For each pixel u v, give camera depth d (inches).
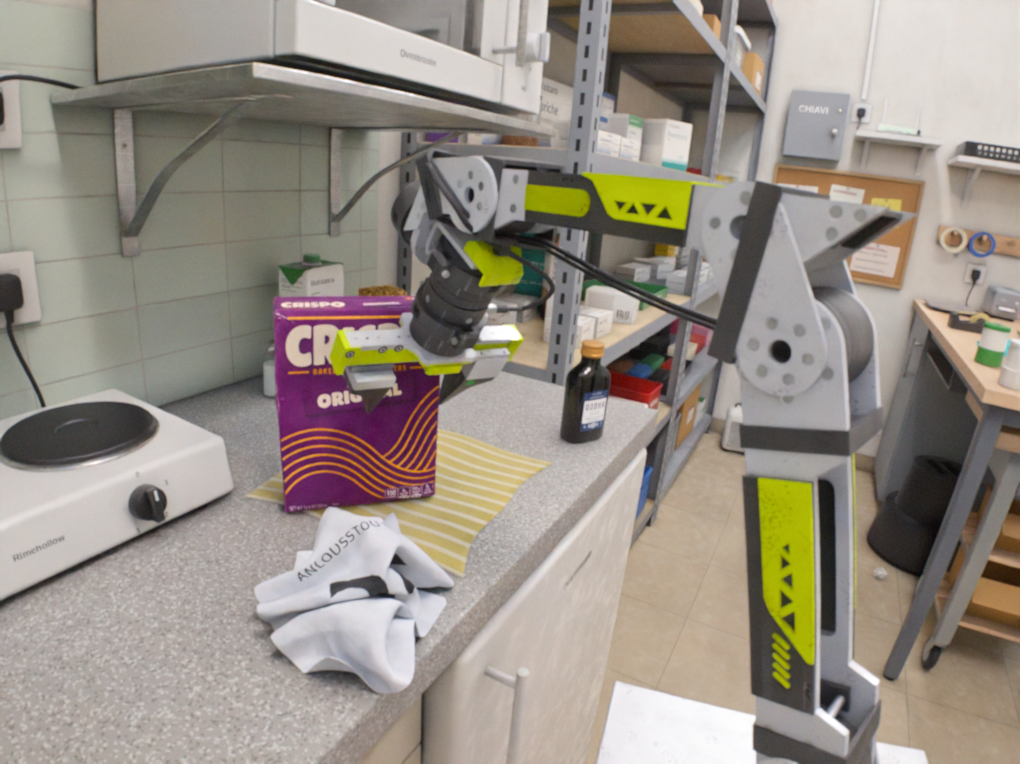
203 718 14.23
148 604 17.90
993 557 57.31
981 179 91.76
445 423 33.58
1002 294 88.44
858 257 105.07
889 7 91.59
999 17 83.38
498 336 22.80
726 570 80.50
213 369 35.35
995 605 57.00
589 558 31.26
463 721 21.27
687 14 51.69
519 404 37.20
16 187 23.48
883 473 97.77
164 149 29.28
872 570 81.57
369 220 44.39
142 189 28.81
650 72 86.75
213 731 13.91
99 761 12.53
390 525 20.61
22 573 17.02
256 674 15.86
